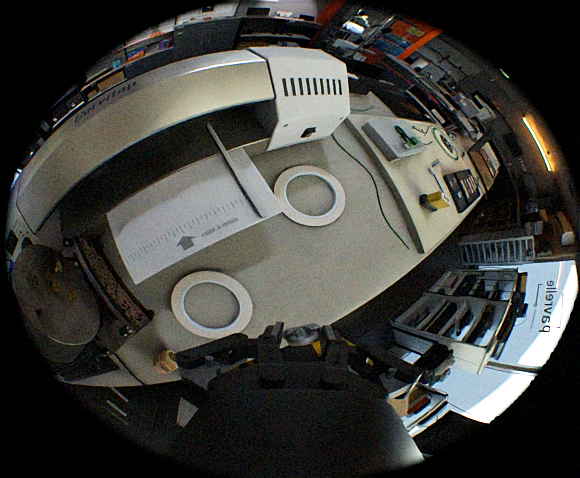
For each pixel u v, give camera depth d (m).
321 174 0.282
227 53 0.090
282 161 0.272
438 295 1.330
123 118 0.078
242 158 0.197
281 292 0.254
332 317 0.271
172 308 0.204
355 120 0.307
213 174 0.186
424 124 0.410
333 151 0.300
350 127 0.314
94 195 0.136
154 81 0.069
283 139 0.223
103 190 0.142
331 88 0.159
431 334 0.935
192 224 0.177
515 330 0.526
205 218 0.181
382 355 0.092
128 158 0.154
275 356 0.086
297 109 0.168
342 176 0.299
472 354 0.565
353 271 0.287
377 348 0.104
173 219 0.171
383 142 0.291
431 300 1.429
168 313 0.206
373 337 1.323
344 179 0.299
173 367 0.167
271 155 0.268
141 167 0.160
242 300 0.233
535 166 0.877
